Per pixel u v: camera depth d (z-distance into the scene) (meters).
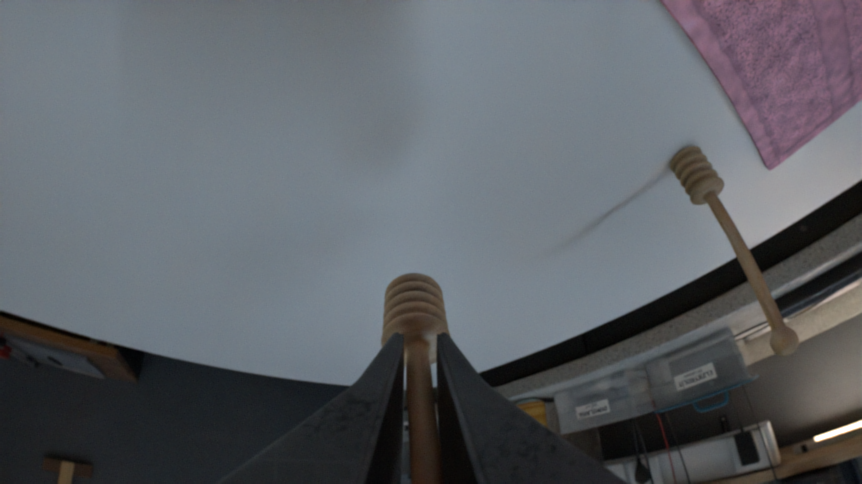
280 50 0.098
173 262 0.192
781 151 0.146
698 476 0.555
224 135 0.121
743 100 0.118
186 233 0.169
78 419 0.735
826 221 0.279
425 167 0.150
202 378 1.101
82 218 0.145
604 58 0.109
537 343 0.412
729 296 0.357
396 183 0.157
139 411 0.889
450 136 0.137
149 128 0.111
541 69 0.113
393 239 0.193
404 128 0.131
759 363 0.645
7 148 0.096
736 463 0.495
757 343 0.643
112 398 0.848
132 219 0.153
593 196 0.177
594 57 0.109
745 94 0.115
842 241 0.248
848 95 0.109
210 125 0.116
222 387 1.132
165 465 0.851
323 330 0.305
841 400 0.449
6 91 0.076
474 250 0.211
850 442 0.341
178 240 0.173
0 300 0.222
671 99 0.124
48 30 0.067
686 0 0.084
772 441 0.459
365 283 0.234
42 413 0.660
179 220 0.159
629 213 0.194
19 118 0.087
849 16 0.075
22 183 0.114
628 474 0.692
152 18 0.077
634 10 0.093
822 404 0.482
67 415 0.715
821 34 0.085
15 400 0.615
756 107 0.121
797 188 0.186
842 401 0.446
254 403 1.178
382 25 0.096
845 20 0.077
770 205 0.203
